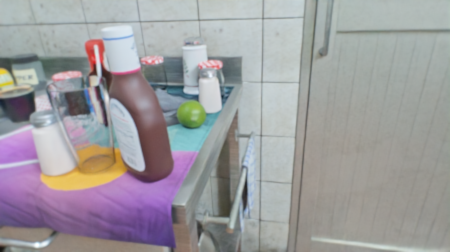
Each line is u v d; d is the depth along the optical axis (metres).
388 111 0.925
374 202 1.077
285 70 0.920
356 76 0.898
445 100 0.878
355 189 1.068
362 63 0.880
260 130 1.028
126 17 0.948
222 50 0.932
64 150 0.485
